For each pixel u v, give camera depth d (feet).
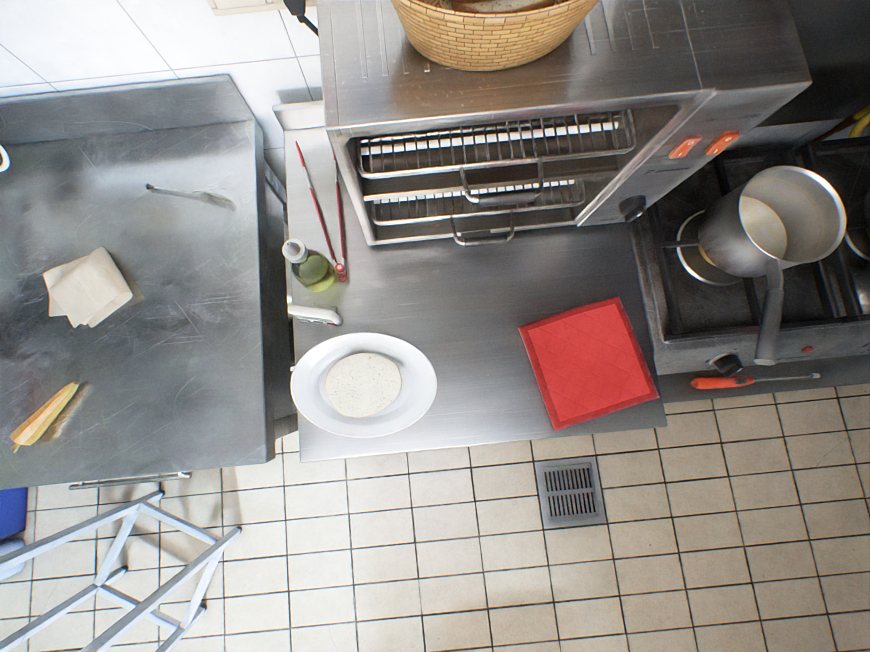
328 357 1.889
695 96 1.068
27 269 2.044
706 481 4.427
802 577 4.254
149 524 4.469
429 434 1.869
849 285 1.959
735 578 4.260
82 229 2.075
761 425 4.514
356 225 2.048
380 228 1.904
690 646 4.162
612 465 4.475
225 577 4.362
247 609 4.305
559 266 1.991
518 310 1.958
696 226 2.163
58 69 1.765
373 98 1.063
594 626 4.212
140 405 1.918
